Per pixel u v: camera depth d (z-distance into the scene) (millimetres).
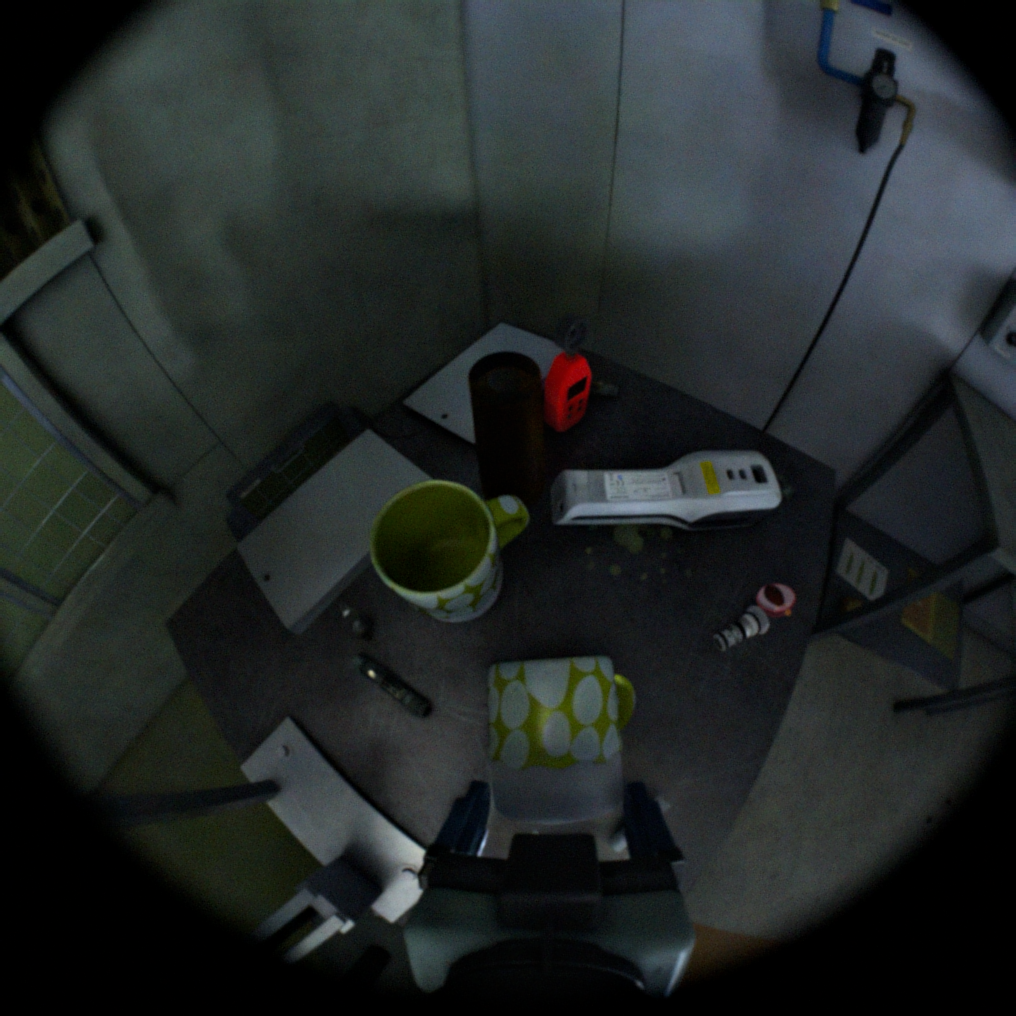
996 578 565
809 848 427
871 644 628
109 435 480
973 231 312
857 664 795
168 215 424
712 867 476
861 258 551
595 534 326
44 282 240
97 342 400
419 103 728
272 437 896
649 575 297
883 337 615
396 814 171
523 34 604
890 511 843
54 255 239
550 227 1041
